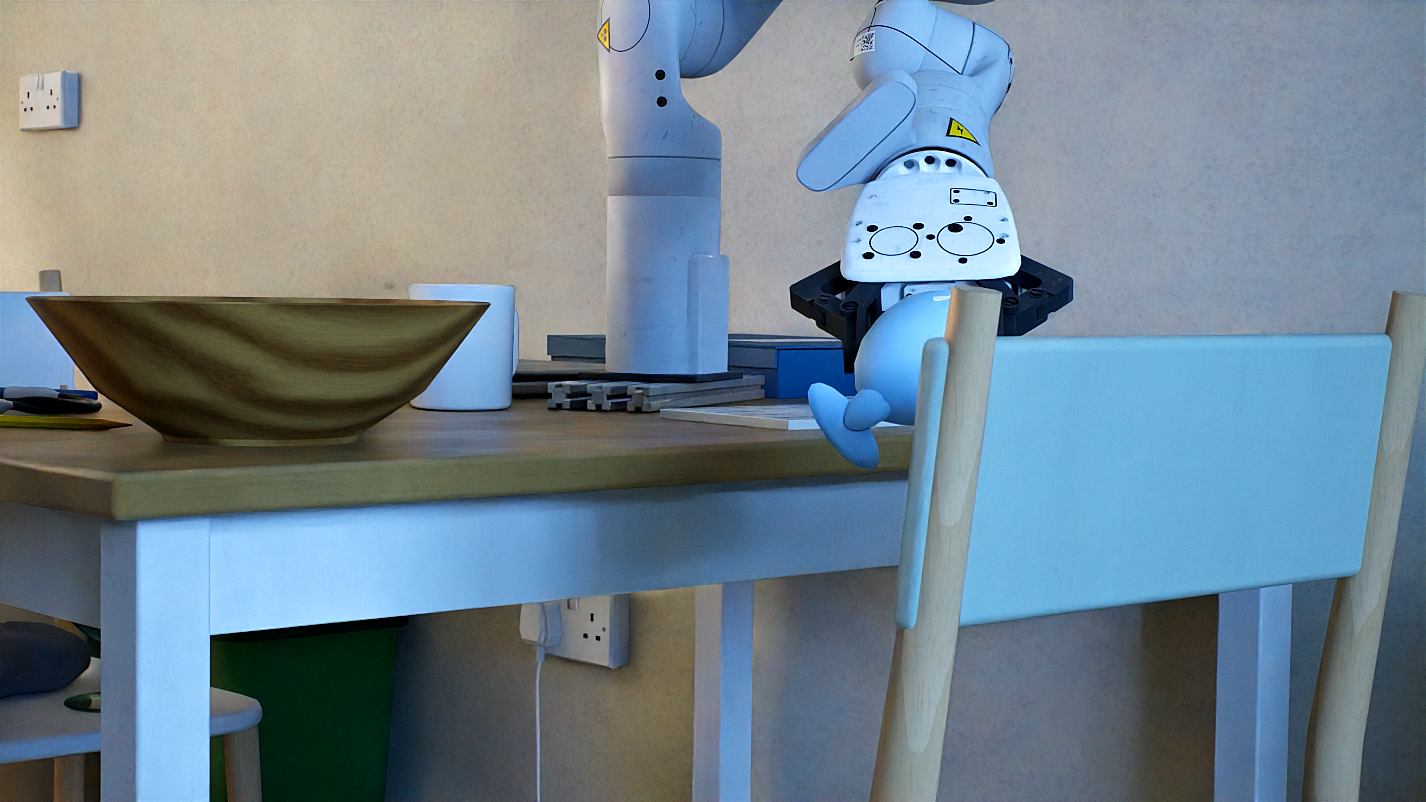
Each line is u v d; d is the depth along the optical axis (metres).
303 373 1.345
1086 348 1.065
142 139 3.444
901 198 1.353
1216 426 1.140
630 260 1.872
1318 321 1.952
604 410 1.800
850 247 1.323
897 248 1.314
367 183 3.005
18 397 1.766
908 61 1.496
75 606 1.317
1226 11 2.013
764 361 2.028
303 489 1.267
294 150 3.134
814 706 2.413
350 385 1.366
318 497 1.273
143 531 1.236
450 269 2.874
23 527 1.364
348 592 1.337
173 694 1.252
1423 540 1.883
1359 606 1.248
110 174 3.520
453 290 1.759
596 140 2.656
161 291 3.413
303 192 3.119
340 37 3.044
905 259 1.307
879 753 1.040
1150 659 2.090
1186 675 2.061
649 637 2.608
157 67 3.406
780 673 2.450
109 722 1.262
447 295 1.760
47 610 1.343
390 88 2.961
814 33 2.390
